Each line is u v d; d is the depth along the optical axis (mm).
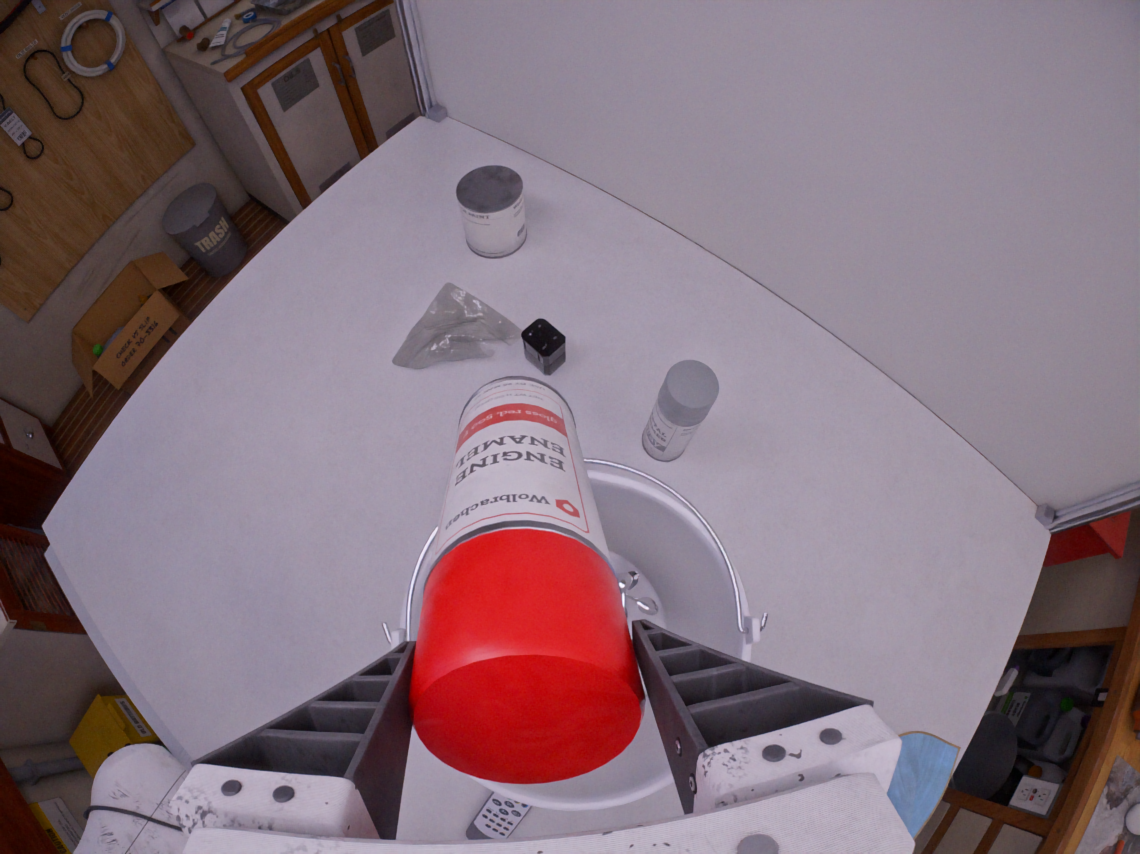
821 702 100
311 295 896
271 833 63
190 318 1919
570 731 132
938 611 713
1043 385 602
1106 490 613
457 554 160
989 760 1114
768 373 847
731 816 65
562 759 138
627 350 858
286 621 709
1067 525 702
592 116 824
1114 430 539
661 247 928
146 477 778
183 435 805
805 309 877
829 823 59
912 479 788
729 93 627
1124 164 322
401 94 1883
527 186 977
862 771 79
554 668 122
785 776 77
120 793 291
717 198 810
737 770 80
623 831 65
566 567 151
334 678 684
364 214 958
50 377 1644
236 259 1975
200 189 1715
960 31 358
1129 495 555
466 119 1030
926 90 439
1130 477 557
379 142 1976
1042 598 1077
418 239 934
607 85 745
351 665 692
